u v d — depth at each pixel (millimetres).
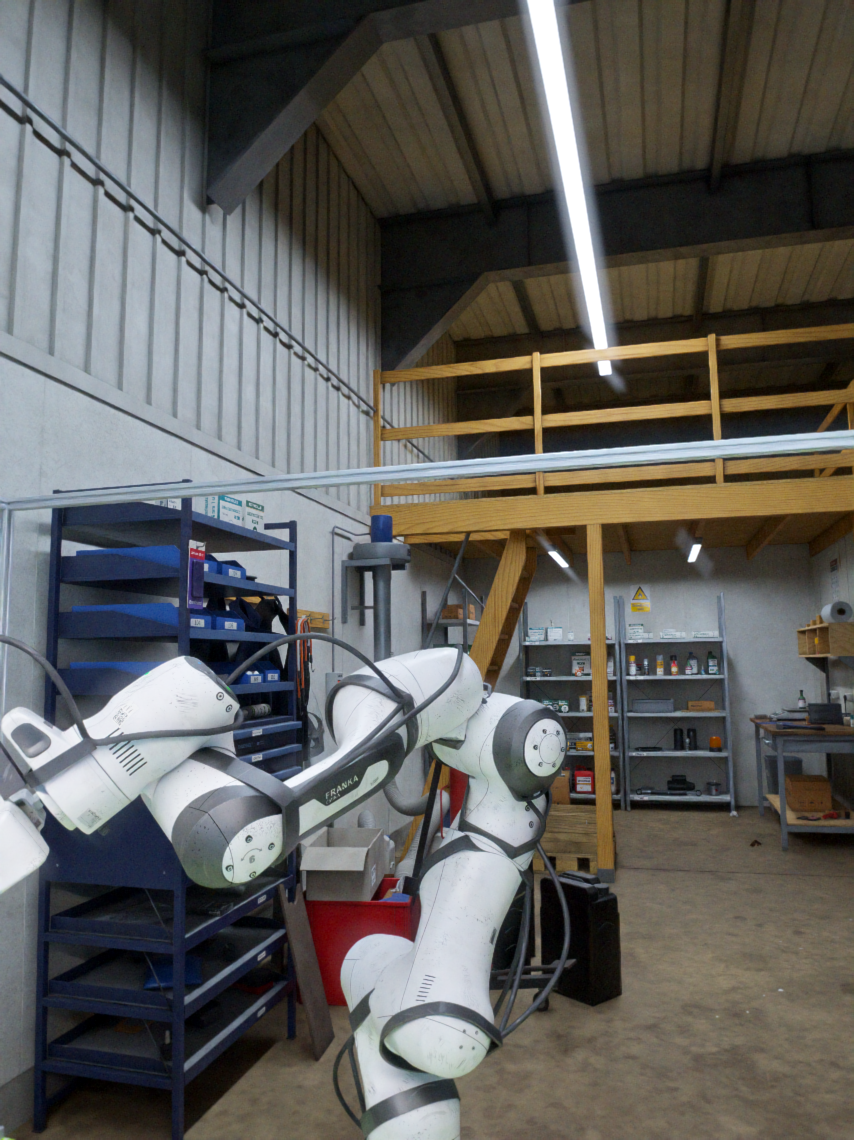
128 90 3439
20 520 2728
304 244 5208
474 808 1044
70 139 2963
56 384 2924
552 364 6010
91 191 3180
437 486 6135
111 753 733
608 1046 3115
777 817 7582
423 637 7439
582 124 5521
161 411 3544
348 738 868
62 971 2814
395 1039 908
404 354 6569
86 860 2609
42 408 2851
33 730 718
